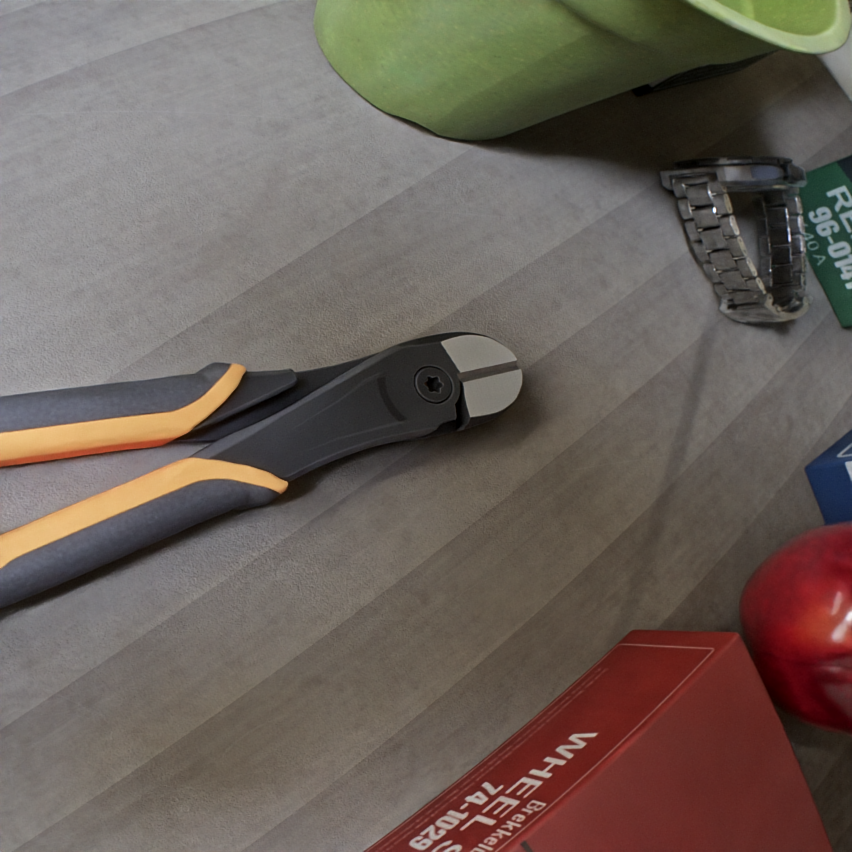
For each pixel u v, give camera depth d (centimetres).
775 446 25.8
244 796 20.3
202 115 21.3
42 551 17.6
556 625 22.8
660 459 24.2
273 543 20.9
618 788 18.4
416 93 20.8
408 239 22.5
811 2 14.6
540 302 23.5
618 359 24.1
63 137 20.3
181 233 20.9
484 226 23.2
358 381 20.0
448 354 20.7
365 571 21.5
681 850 18.9
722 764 19.3
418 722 21.6
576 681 22.7
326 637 21.1
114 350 20.3
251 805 20.3
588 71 17.0
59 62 20.5
